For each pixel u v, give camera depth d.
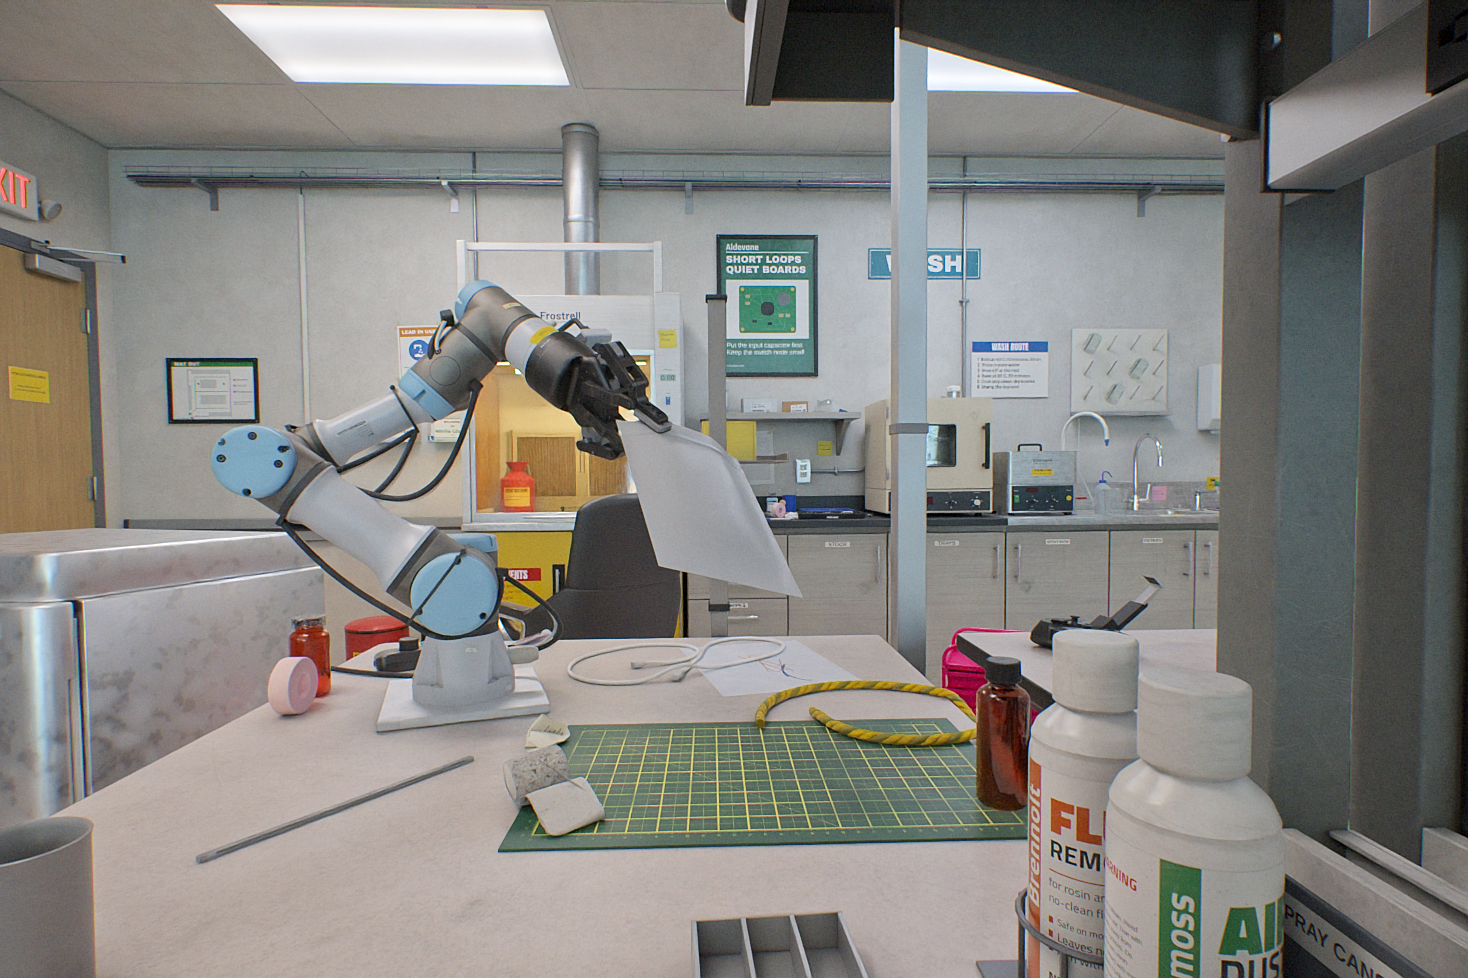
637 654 1.265
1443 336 0.432
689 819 0.653
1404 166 0.449
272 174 3.884
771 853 0.599
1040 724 0.409
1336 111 0.334
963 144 3.884
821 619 3.450
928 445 3.940
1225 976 0.295
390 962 0.467
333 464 0.919
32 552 1.433
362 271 3.922
